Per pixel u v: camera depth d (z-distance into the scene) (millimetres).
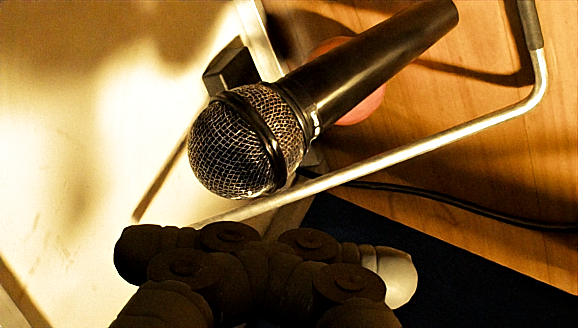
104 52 372
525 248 412
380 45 317
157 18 419
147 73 404
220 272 141
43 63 329
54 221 324
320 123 300
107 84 371
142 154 391
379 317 131
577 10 280
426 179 466
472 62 359
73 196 338
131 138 384
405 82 422
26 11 322
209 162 277
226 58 470
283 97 287
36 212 314
